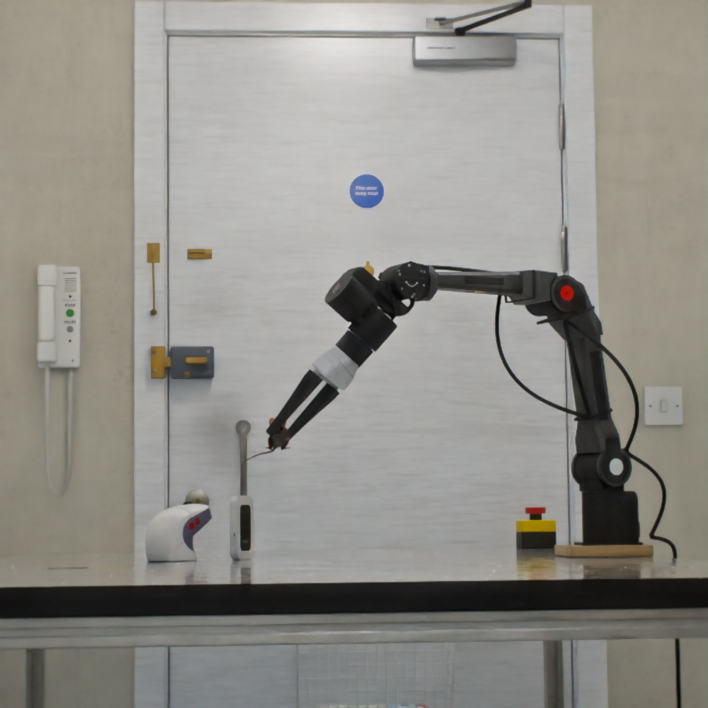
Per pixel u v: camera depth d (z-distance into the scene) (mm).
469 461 3930
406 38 4003
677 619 1957
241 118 3961
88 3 3956
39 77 3934
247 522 2878
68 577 2155
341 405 3921
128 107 3942
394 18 3985
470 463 3930
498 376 3951
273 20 3965
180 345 3908
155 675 3823
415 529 3909
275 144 3961
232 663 3856
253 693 3854
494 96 4006
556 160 4003
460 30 3976
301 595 1911
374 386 3930
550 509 3933
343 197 3962
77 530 3854
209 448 3893
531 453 3941
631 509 2838
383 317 2672
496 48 3968
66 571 2381
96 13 3955
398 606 1918
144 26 3944
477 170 3988
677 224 4005
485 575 2074
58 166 3919
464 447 3932
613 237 3993
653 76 4031
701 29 4049
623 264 3989
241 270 3932
